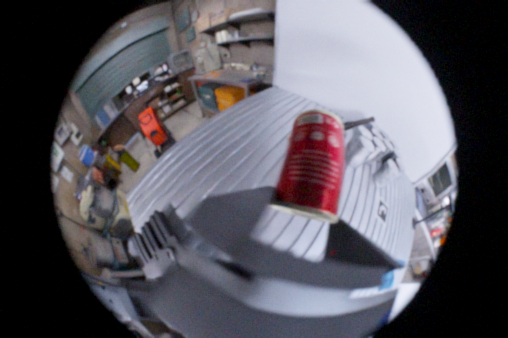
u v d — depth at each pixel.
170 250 0.180
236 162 0.367
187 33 0.999
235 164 0.363
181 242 0.233
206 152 0.399
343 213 0.269
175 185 0.326
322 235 0.245
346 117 0.513
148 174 0.349
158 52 1.145
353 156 0.323
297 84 0.586
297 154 0.102
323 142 0.093
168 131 1.848
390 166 0.224
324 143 0.092
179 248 0.193
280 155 0.378
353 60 0.251
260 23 0.608
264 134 0.430
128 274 0.242
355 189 0.304
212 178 0.339
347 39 0.178
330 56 0.320
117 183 1.290
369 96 0.322
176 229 0.256
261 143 0.410
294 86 0.611
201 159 0.376
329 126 0.099
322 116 0.105
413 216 0.176
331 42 0.249
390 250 0.154
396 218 0.212
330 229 0.094
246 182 0.331
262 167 0.356
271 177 0.338
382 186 0.275
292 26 0.278
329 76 0.415
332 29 0.179
